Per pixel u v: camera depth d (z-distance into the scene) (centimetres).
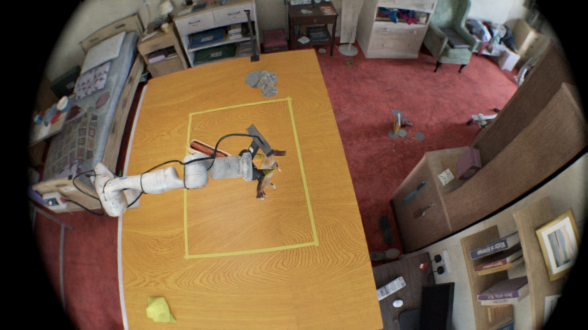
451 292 94.4
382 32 263.0
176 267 101.9
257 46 292.7
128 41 212.7
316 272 104.3
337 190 121.3
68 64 216.6
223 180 122.2
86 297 156.3
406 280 135.0
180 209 114.6
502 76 311.7
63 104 138.4
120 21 199.4
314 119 139.2
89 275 168.0
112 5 181.7
